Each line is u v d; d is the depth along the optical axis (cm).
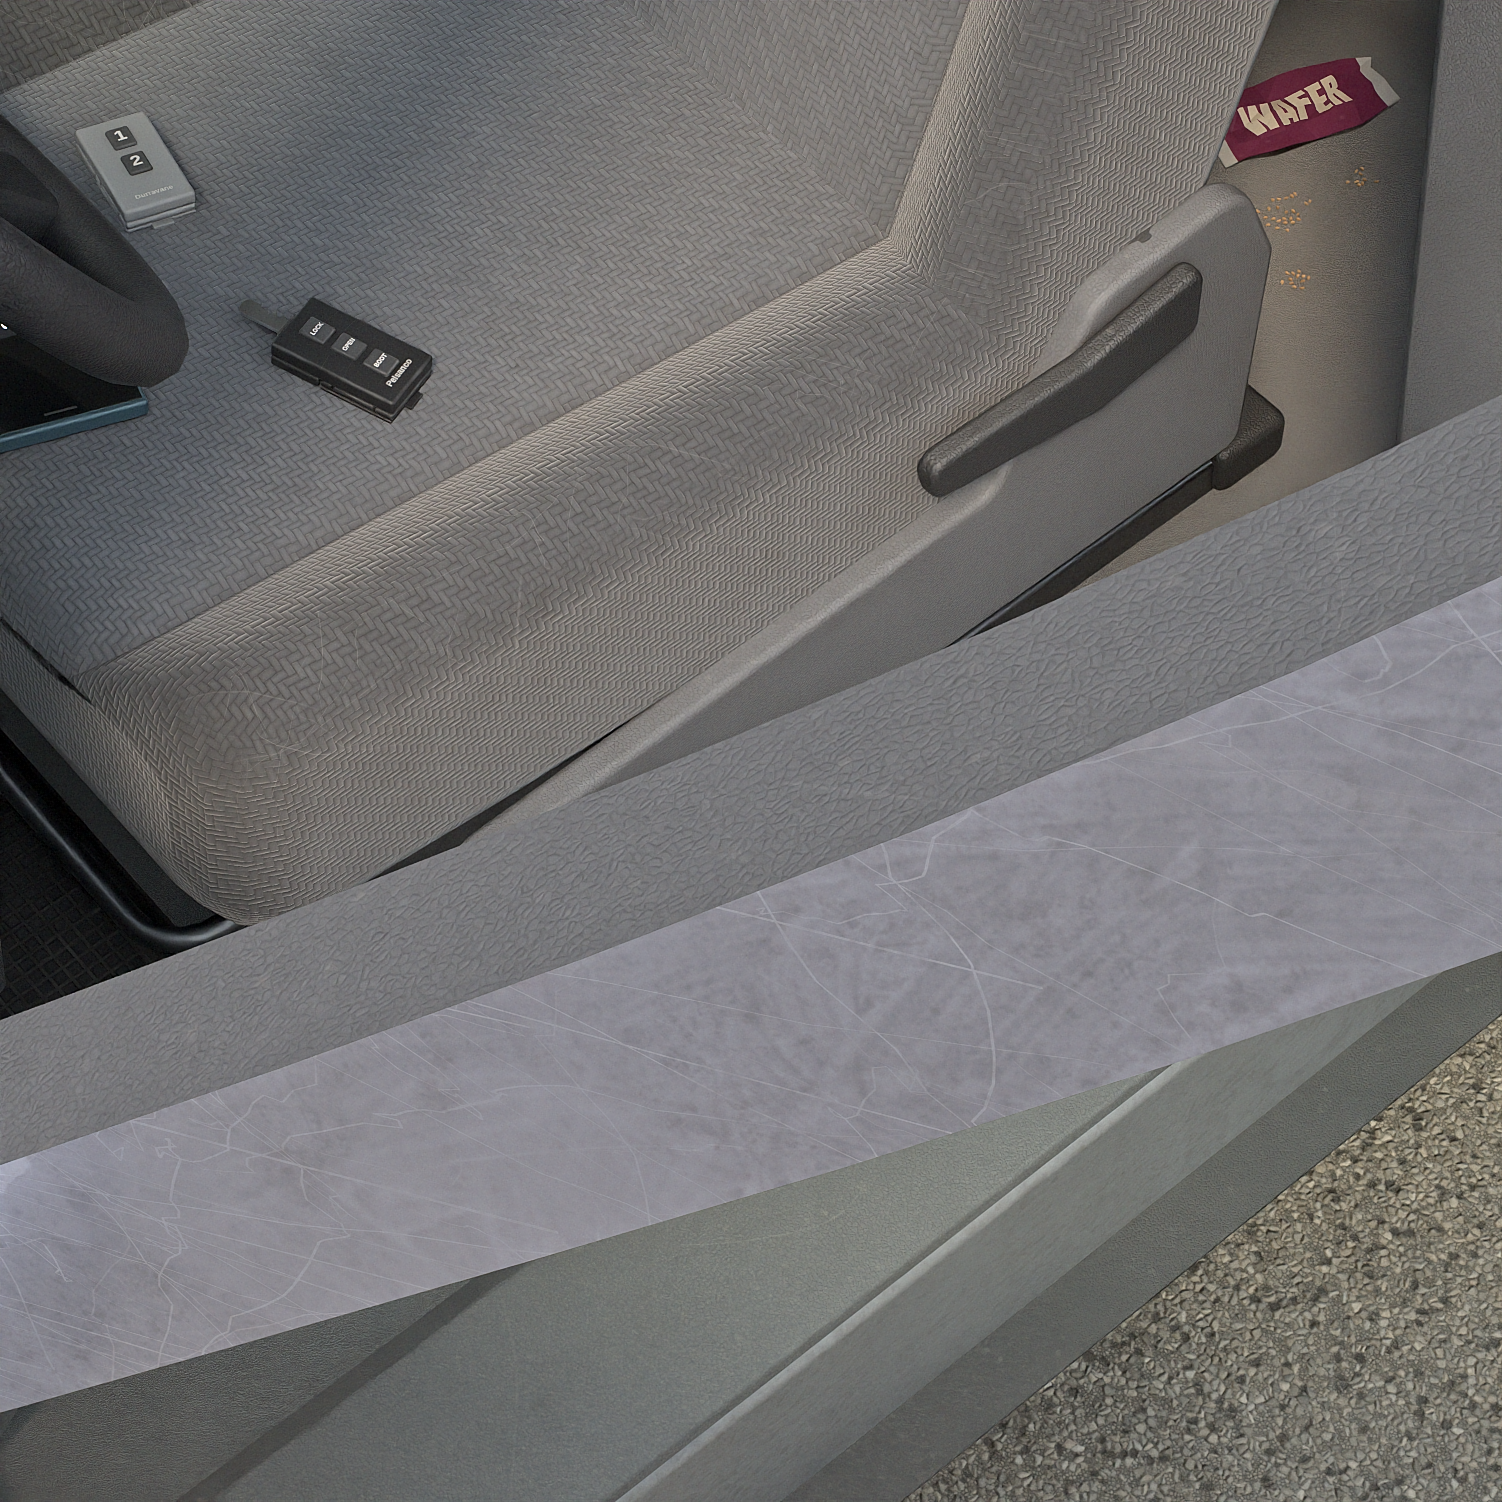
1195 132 164.8
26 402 158.2
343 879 157.4
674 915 67.0
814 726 67.8
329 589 151.6
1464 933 62.1
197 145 170.2
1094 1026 65.5
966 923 64.9
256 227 167.1
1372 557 60.7
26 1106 77.4
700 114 174.0
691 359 163.3
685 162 172.0
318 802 152.0
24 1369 80.9
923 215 164.4
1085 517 179.1
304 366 160.9
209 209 167.6
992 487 171.1
